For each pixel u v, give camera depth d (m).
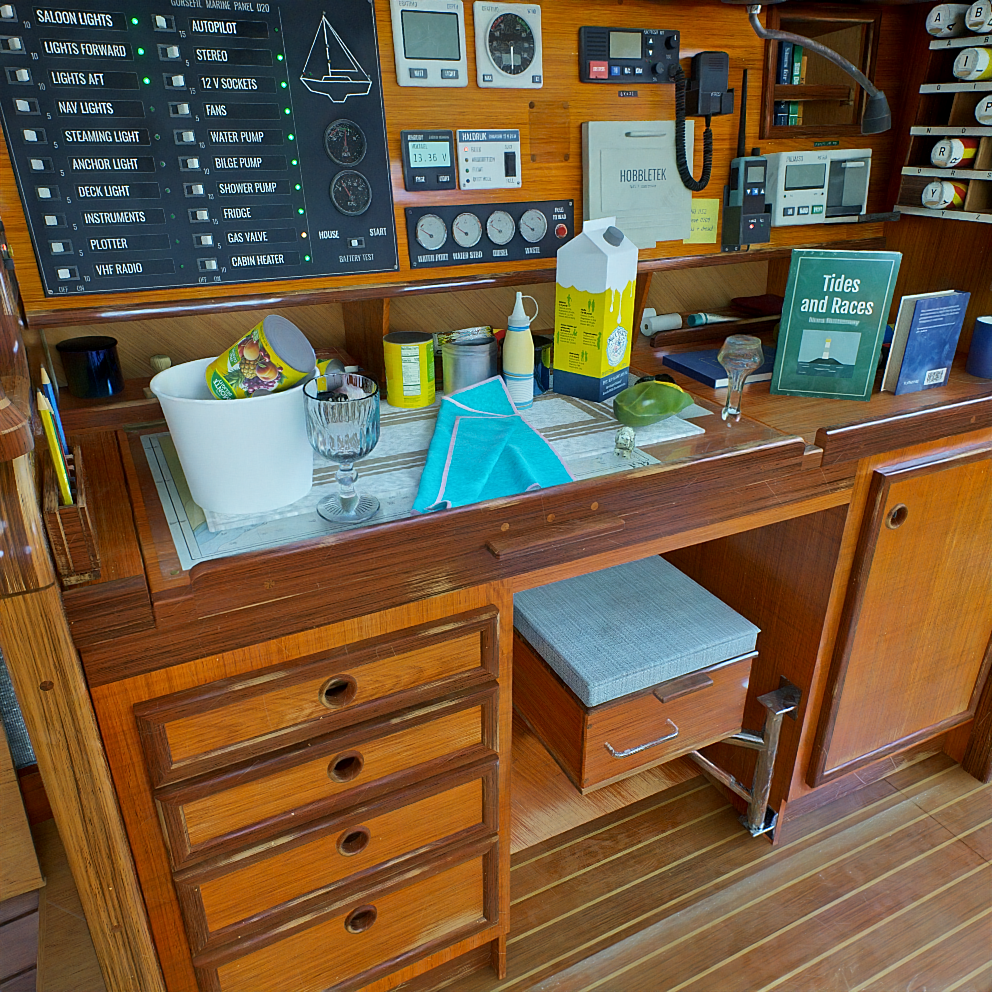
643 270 1.404
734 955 1.341
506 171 1.245
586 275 1.190
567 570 1.004
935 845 1.544
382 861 1.039
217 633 0.819
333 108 1.114
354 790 0.964
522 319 1.161
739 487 1.059
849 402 1.279
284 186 1.113
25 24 0.946
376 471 1.015
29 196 0.991
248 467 0.877
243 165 1.084
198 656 0.819
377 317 1.328
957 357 1.508
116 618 0.744
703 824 1.580
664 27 1.306
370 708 0.922
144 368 1.384
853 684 1.393
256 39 1.051
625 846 1.532
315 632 0.871
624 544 1.031
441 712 0.974
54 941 1.018
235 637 0.830
